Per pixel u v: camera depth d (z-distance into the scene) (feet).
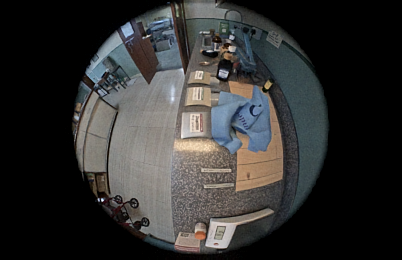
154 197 2.950
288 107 0.802
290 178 0.588
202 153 0.890
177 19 1.598
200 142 0.930
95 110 2.516
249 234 0.319
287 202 0.433
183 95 1.150
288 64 0.597
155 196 2.975
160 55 7.248
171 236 1.918
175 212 0.648
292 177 0.559
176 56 6.709
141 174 3.351
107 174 3.042
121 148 3.802
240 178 0.775
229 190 0.738
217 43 1.372
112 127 4.200
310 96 0.393
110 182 2.930
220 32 2.600
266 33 0.668
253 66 1.049
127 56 3.563
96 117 2.656
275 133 0.919
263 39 0.858
